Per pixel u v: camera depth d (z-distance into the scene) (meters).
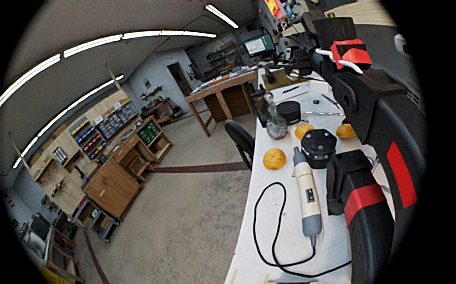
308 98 0.535
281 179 0.316
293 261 0.146
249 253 0.205
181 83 6.743
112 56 2.116
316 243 0.148
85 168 1.674
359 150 0.126
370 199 0.062
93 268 0.872
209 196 1.504
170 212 1.537
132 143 2.256
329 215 0.172
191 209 1.451
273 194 0.295
